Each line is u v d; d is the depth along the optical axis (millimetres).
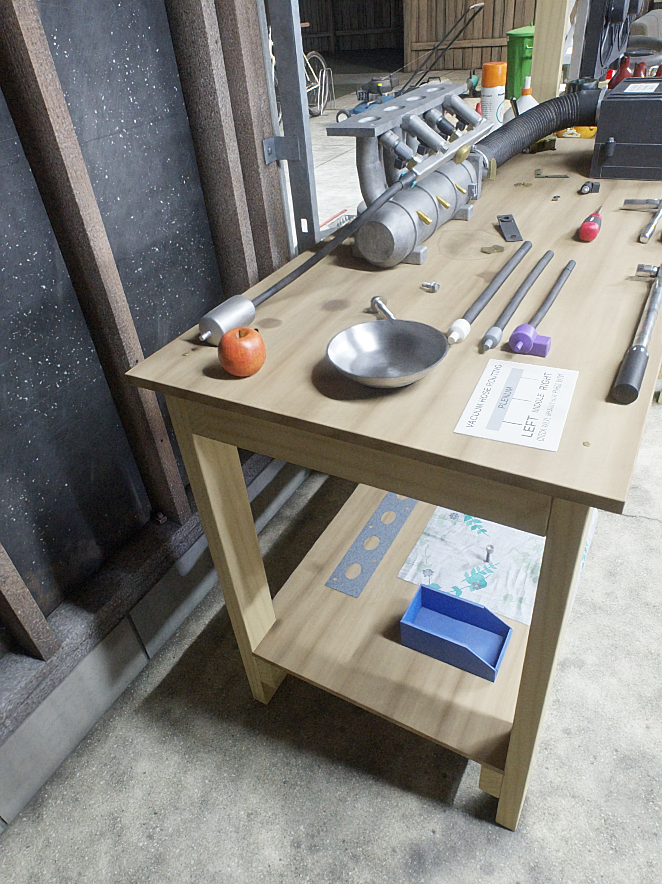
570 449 636
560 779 1182
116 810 1206
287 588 1361
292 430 790
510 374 759
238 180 1339
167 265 1336
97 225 1051
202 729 1325
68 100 1046
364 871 1088
